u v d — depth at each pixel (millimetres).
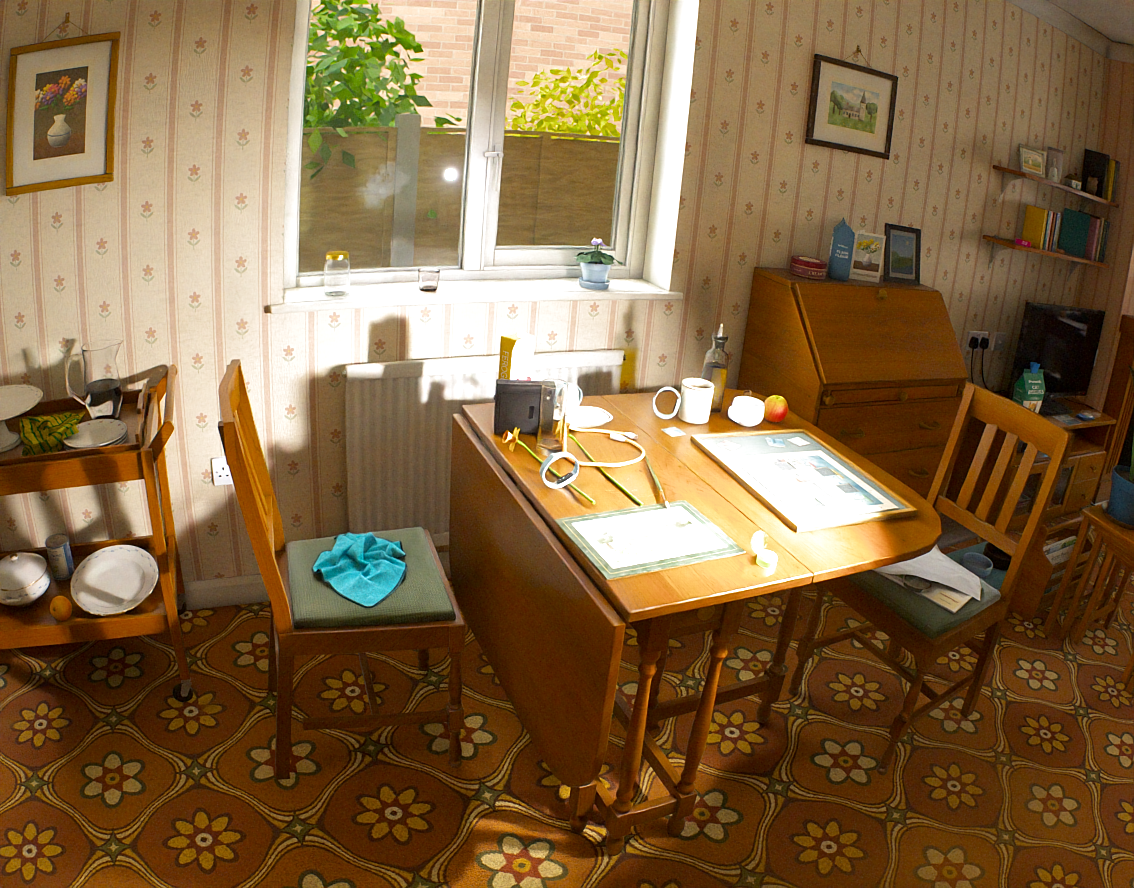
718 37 2305
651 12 2371
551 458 1663
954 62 2683
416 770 1915
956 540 3208
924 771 1998
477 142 2353
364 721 1816
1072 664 2451
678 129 2446
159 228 1917
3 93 1556
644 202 2652
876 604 1963
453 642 1774
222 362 2143
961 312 3221
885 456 2702
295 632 1667
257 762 1854
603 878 1661
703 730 1640
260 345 2171
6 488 1577
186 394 2133
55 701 1887
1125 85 2963
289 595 1785
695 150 2446
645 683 1516
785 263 2755
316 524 2462
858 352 2524
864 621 2666
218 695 2052
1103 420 3349
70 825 1525
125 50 1668
